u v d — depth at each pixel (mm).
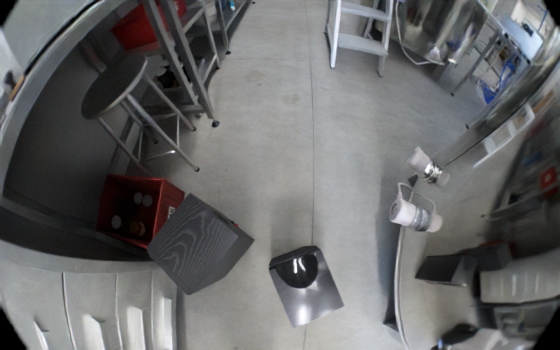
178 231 492
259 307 708
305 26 1580
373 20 1300
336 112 1122
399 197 603
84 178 630
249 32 1520
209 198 908
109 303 269
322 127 1075
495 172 261
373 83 1249
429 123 1122
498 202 229
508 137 230
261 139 1040
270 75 1249
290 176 957
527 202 137
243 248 694
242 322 674
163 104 993
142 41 638
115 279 320
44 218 329
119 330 261
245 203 902
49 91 335
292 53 1365
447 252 360
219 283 748
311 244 827
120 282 336
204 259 464
